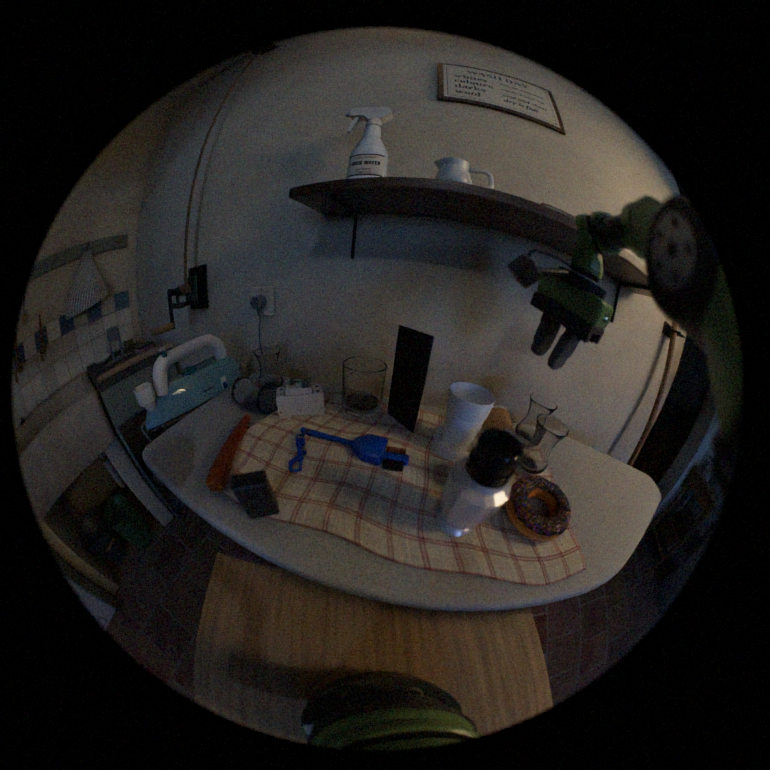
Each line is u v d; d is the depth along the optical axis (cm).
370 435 33.3
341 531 20.1
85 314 35.6
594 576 10.8
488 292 39.7
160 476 20.2
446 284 41.4
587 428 45.3
